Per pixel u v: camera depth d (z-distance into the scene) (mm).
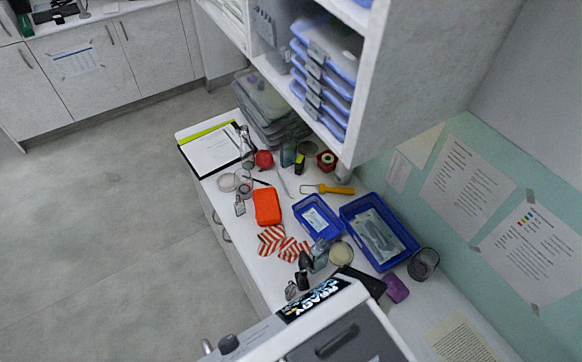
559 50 659
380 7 498
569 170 730
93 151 2797
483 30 662
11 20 2171
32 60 2364
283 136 1603
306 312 696
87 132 2930
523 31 700
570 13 621
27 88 2466
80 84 2642
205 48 2903
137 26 2573
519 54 725
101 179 2621
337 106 753
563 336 903
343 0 597
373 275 1237
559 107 699
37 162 2730
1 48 2226
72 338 1935
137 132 2926
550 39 665
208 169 1514
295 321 683
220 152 1575
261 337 682
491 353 1080
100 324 1979
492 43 717
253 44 978
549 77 693
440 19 567
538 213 824
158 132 2924
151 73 2885
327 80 742
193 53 2963
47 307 2040
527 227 864
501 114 813
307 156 1572
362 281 1150
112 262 2210
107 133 2921
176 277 2146
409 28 540
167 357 1872
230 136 1636
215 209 1428
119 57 2658
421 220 1230
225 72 3176
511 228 908
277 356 642
